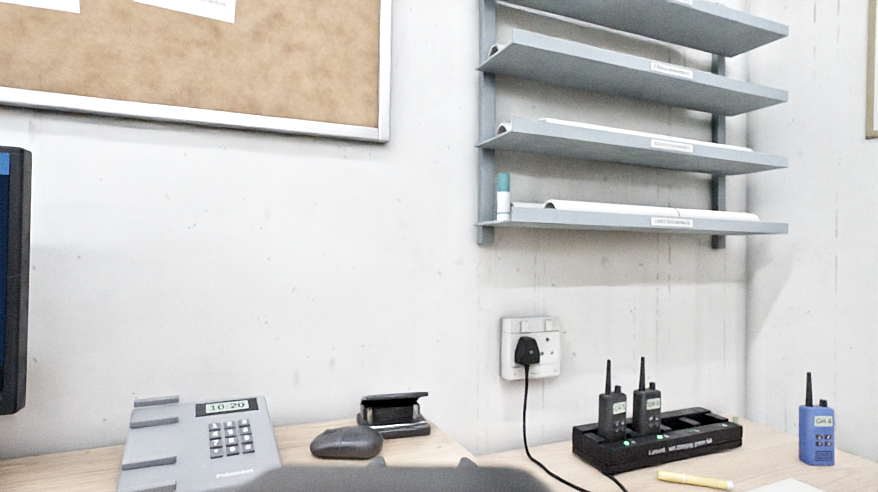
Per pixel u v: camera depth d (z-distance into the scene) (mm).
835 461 1002
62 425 749
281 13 865
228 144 845
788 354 1251
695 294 1281
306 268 895
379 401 870
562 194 1117
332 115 899
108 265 774
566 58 940
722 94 1130
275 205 874
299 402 887
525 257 1076
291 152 886
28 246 600
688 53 1280
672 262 1249
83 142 763
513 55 930
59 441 748
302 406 889
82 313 760
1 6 713
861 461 1005
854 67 1129
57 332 748
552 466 964
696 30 1154
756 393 1326
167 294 806
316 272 901
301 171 892
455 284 1010
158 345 801
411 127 976
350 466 76
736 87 1102
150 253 797
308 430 844
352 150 929
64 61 741
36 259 739
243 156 854
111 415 774
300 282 890
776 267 1283
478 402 1029
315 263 901
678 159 1096
